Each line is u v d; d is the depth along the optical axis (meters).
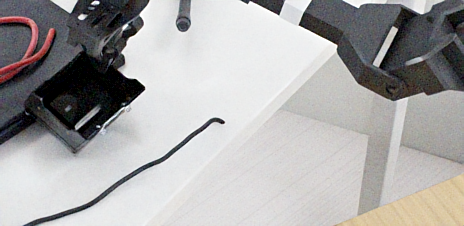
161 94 1.032
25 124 0.987
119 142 0.975
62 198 0.916
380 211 1.052
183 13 1.067
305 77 1.078
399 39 0.787
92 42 0.844
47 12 1.109
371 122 1.585
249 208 2.038
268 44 1.096
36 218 0.896
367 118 2.161
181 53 1.087
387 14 0.794
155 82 1.048
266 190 2.078
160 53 1.088
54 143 0.976
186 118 1.001
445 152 2.124
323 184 2.088
